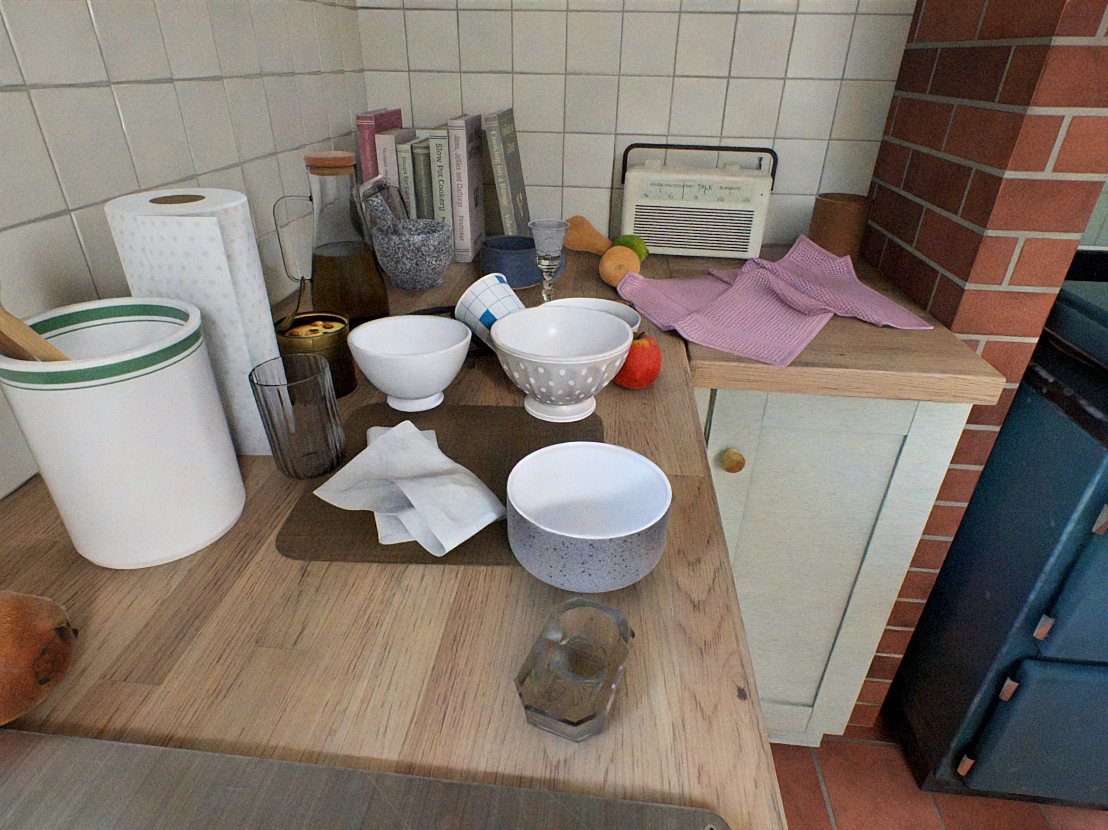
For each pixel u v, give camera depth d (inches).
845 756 51.88
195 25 29.74
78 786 12.96
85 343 19.51
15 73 21.07
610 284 41.95
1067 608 35.79
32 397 15.93
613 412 27.62
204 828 12.29
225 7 31.88
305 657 16.21
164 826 12.31
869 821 47.46
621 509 20.59
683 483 23.08
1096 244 50.12
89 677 15.60
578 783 13.50
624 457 20.02
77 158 23.70
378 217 38.52
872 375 31.87
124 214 19.91
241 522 20.81
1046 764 41.85
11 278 21.39
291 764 13.43
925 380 31.70
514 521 17.55
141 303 19.66
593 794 13.30
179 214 20.05
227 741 14.20
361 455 23.25
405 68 49.14
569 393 25.23
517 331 28.15
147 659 16.08
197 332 18.05
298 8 38.99
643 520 19.99
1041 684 38.42
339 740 14.26
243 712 14.83
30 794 12.81
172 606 17.63
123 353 16.08
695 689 15.55
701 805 13.14
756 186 45.84
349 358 28.35
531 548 17.20
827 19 44.81
